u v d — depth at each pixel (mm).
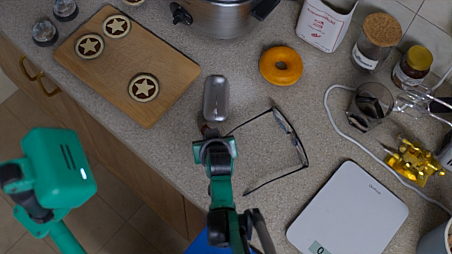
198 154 887
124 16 1194
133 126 1083
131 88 1089
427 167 1002
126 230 1828
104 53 1155
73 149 590
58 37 1187
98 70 1130
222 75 1169
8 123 2013
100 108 1100
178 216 1460
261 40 1230
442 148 1064
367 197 1019
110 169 1730
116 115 1094
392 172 1068
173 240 1823
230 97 1140
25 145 567
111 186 1912
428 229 1009
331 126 1120
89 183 573
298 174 1054
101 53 1134
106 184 1915
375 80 1194
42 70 1165
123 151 1348
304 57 1213
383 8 1193
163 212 1617
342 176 1040
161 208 1583
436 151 1105
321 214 993
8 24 1199
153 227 1842
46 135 571
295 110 1135
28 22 1206
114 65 1140
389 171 1072
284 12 1282
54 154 561
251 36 1234
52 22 1212
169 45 1202
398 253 978
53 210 655
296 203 1020
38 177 545
